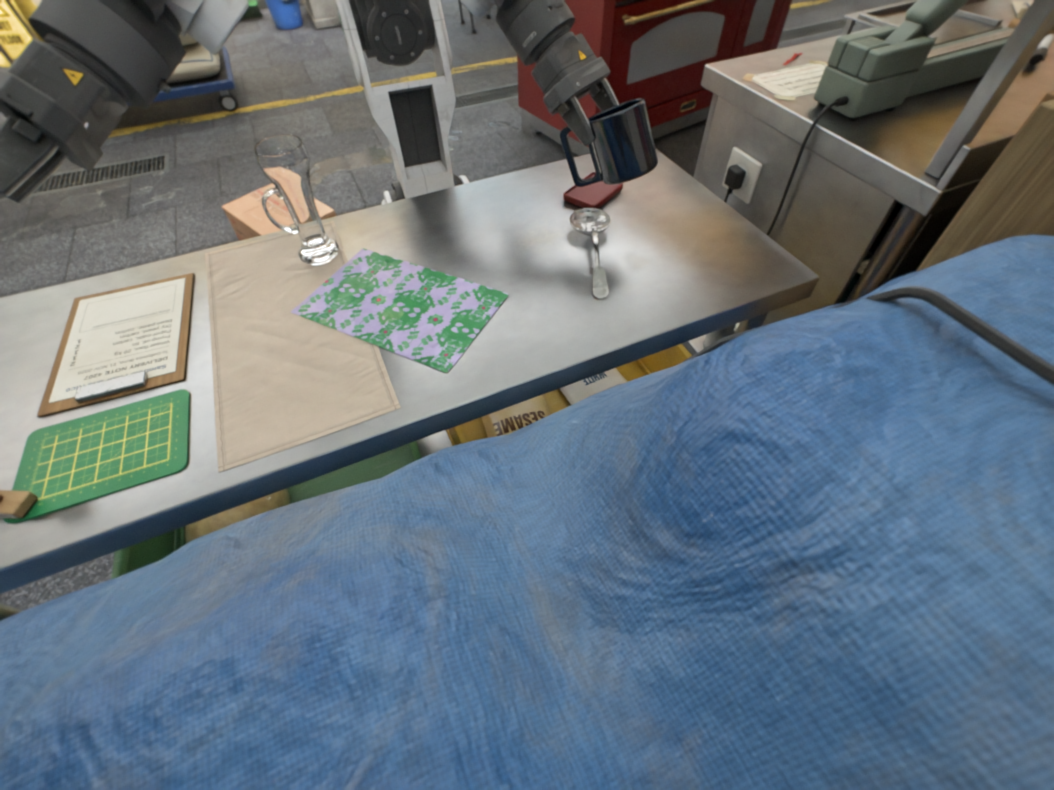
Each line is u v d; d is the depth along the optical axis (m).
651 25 2.090
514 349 0.702
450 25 3.895
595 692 0.340
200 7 0.495
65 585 1.253
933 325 0.335
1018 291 0.352
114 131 2.832
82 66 0.449
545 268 0.811
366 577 0.336
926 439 0.274
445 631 0.322
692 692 0.317
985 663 0.215
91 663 0.325
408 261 0.830
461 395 0.653
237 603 0.330
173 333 0.729
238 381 0.674
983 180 0.623
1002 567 0.231
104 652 0.333
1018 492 0.247
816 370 0.306
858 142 0.828
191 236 2.185
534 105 2.538
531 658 0.340
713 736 0.306
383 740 0.276
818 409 0.292
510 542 0.403
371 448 0.631
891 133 0.845
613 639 0.363
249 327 0.739
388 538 0.374
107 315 0.756
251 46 3.679
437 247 0.852
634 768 0.315
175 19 0.492
